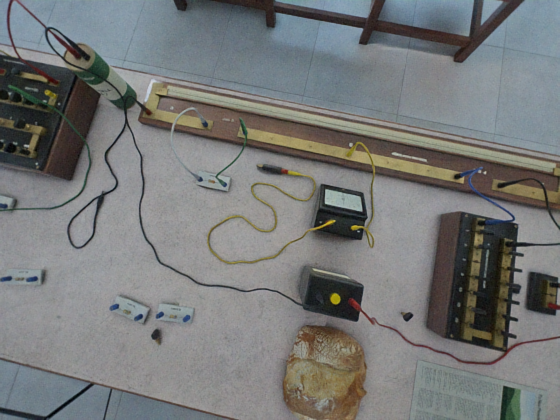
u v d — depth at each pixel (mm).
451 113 1485
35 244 607
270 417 546
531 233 594
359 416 544
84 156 637
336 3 1602
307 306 380
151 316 579
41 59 678
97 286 591
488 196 603
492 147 605
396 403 546
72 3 1629
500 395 545
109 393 1227
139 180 626
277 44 1566
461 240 524
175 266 595
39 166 551
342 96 1510
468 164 600
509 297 506
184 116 625
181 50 1569
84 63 505
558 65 1520
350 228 515
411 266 587
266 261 594
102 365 566
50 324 580
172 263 596
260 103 625
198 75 1543
